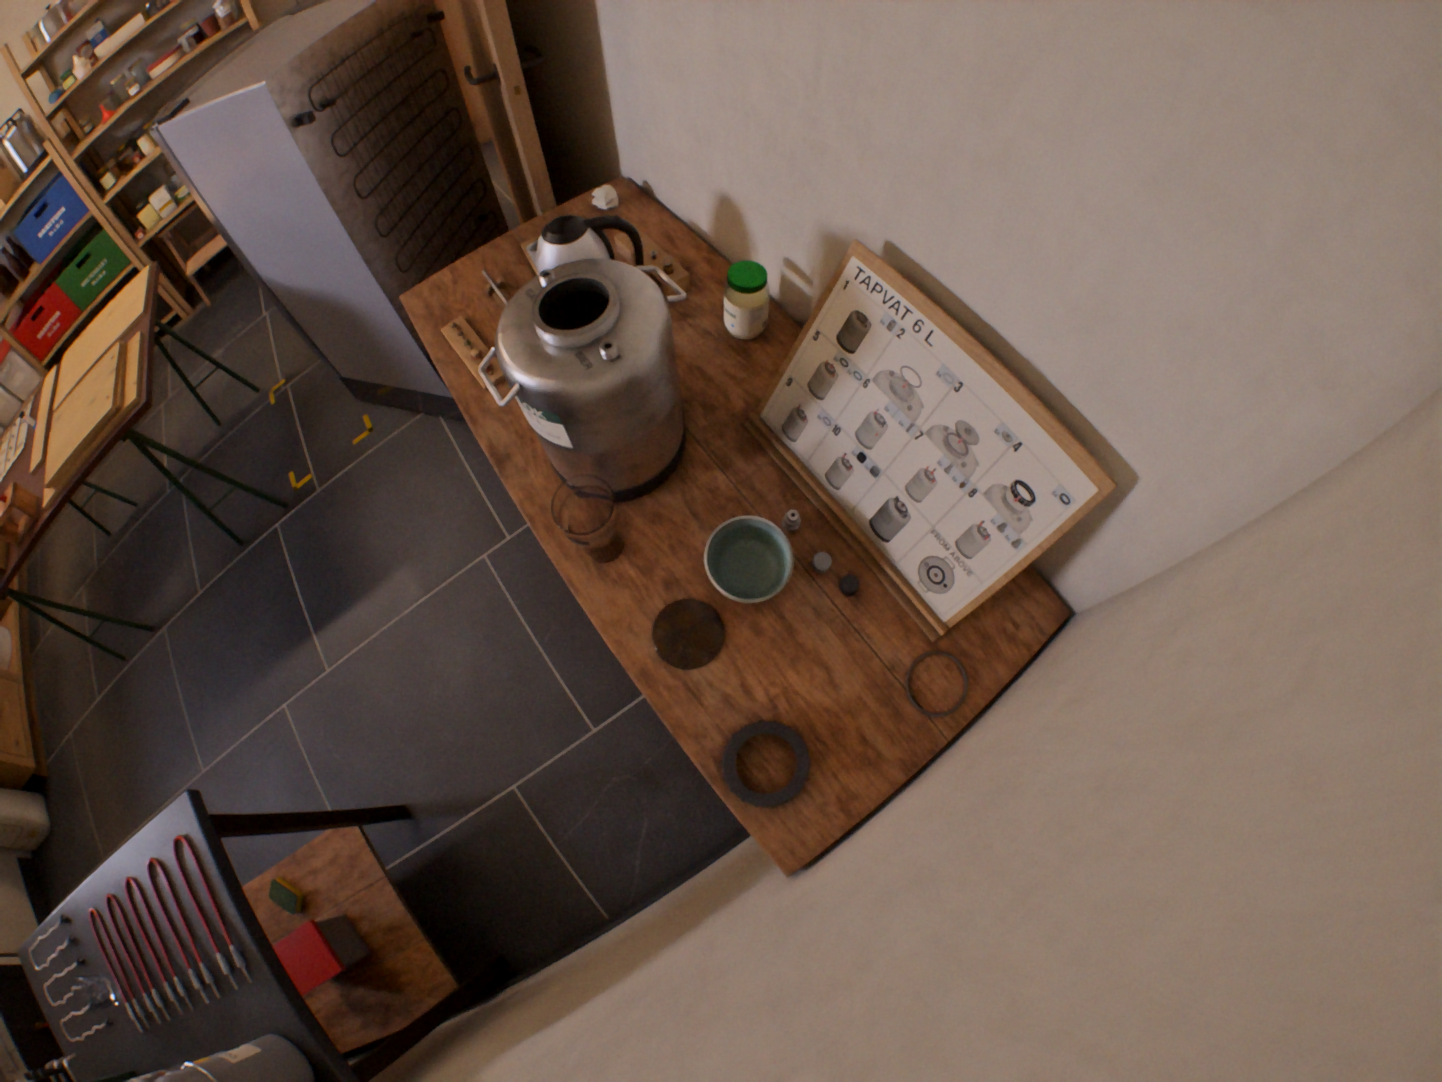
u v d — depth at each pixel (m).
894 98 0.531
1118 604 0.656
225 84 0.665
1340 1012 0.050
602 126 1.135
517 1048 0.544
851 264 0.702
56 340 1.466
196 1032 0.400
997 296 0.608
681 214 1.121
